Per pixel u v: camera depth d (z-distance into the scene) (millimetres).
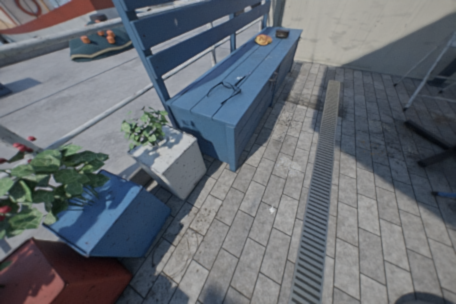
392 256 664
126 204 520
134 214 554
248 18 1172
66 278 404
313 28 1765
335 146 1073
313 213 783
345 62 1853
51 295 377
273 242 708
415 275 622
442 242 693
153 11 691
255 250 690
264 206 816
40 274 404
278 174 939
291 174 937
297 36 1369
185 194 832
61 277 397
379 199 826
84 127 604
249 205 821
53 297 370
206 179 929
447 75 1483
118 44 2401
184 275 639
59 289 384
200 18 735
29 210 362
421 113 1285
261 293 598
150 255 687
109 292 541
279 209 804
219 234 735
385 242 698
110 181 579
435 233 716
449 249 675
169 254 688
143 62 601
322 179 909
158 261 672
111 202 526
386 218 763
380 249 681
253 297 592
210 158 1031
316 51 1908
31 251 438
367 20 1532
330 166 966
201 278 632
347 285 608
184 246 706
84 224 482
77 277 432
